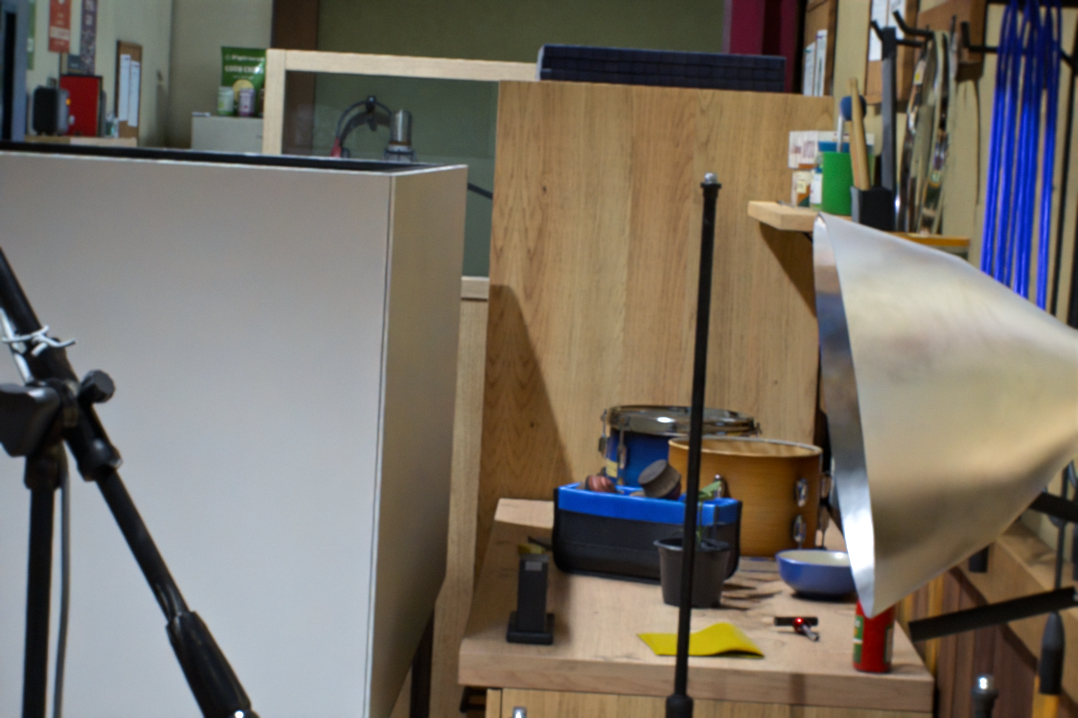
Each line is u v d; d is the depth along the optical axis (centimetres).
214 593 321.6
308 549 320.8
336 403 319.2
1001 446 132.3
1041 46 248.4
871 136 441.0
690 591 314.0
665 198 490.4
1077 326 215.3
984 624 139.8
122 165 317.7
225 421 319.8
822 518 436.9
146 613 322.0
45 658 167.6
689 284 491.7
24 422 163.3
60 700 167.4
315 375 319.0
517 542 441.8
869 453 129.1
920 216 341.7
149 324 319.1
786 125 488.9
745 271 491.2
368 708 322.7
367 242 317.5
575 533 411.3
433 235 388.8
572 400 493.9
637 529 406.6
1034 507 139.3
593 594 394.7
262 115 1074.2
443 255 414.2
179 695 322.7
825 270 146.5
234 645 322.0
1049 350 135.2
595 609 382.1
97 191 318.0
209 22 1130.4
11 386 164.8
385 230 317.3
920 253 136.1
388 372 322.9
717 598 388.6
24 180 318.2
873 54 460.7
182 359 319.4
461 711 365.9
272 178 317.2
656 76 491.1
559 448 494.7
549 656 345.3
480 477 495.5
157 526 321.1
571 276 492.0
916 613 373.1
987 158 332.0
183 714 322.9
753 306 491.7
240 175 317.3
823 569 395.9
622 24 670.5
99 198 318.1
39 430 164.3
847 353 149.0
